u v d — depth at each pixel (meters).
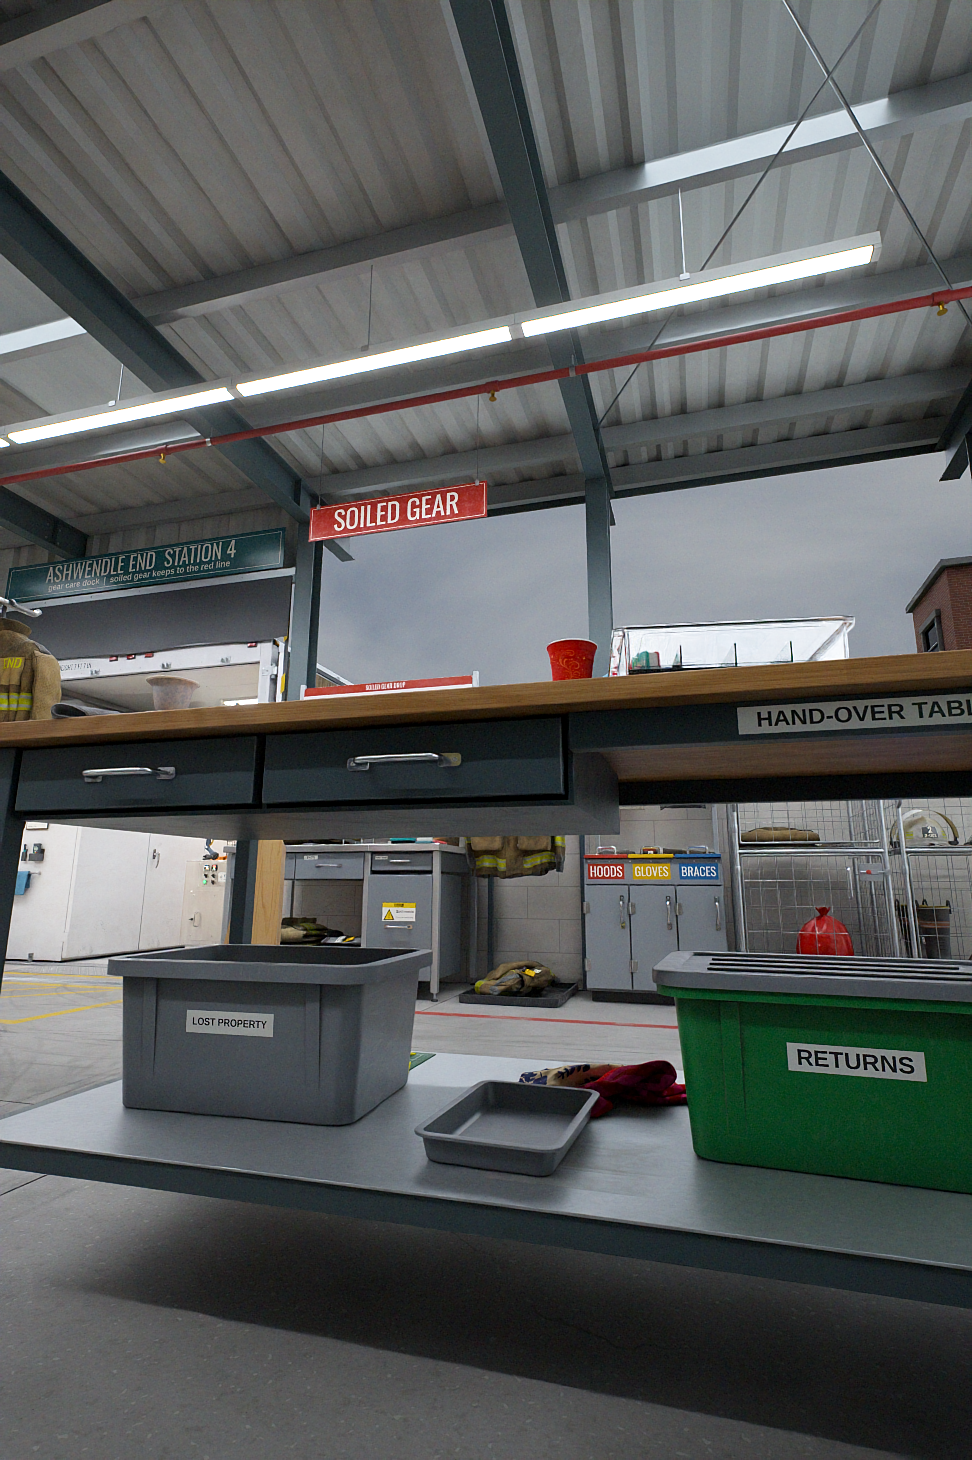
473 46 2.519
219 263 3.921
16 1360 0.950
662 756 1.276
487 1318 1.042
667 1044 2.862
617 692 0.897
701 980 0.991
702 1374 0.926
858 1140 0.930
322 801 1.043
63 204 3.593
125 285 4.112
